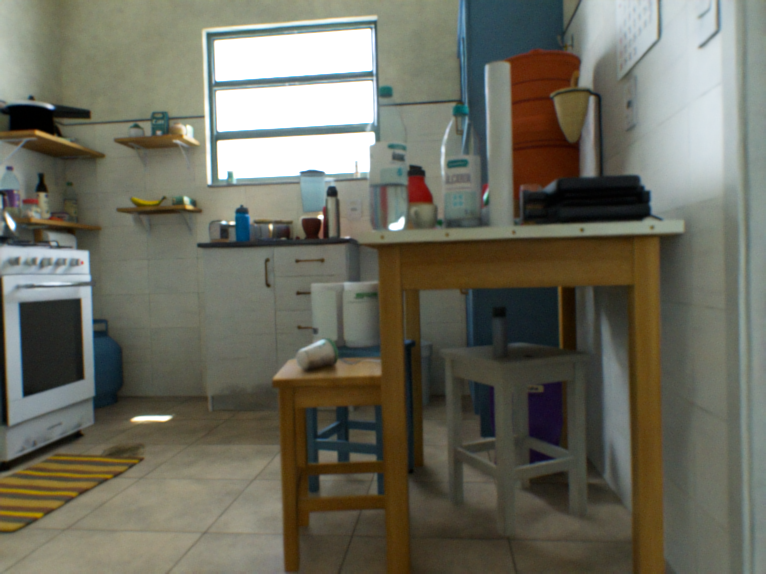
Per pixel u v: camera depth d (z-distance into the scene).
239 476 1.998
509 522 1.491
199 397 3.342
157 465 2.141
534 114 1.787
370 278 3.253
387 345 1.261
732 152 0.971
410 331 2.037
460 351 1.680
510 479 1.492
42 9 3.275
